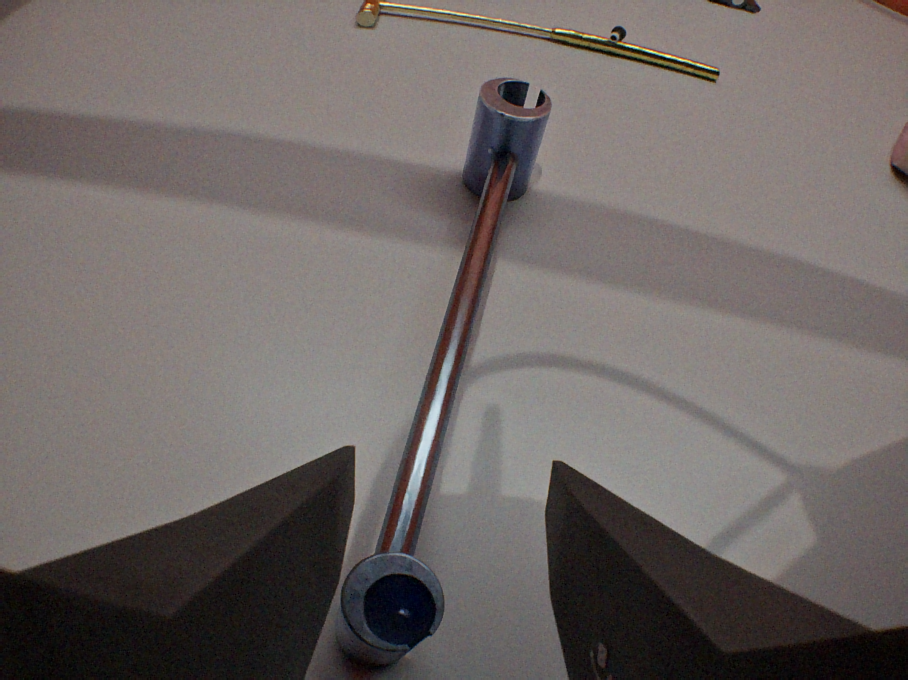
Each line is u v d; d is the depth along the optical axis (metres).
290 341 0.214
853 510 0.210
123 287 0.215
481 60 0.341
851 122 0.402
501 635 0.169
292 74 0.307
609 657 0.065
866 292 0.286
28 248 0.217
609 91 0.345
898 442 0.233
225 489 0.180
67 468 0.172
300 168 0.265
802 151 0.354
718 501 0.205
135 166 0.252
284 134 0.277
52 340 0.196
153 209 0.239
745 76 0.400
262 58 0.313
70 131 0.260
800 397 0.238
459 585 0.176
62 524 0.162
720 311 0.257
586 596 0.074
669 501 0.202
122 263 0.221
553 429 0.211
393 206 0.260
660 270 0.264
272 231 0.242
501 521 0.190
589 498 0.081
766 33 0.468
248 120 0.280
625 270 0.261
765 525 0.202
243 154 0.265
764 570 0.192
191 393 0.196
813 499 0.210
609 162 0.303
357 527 0.181
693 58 0.398
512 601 0.175
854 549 0.200
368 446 0.197
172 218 0.237
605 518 0.074
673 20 0.434
